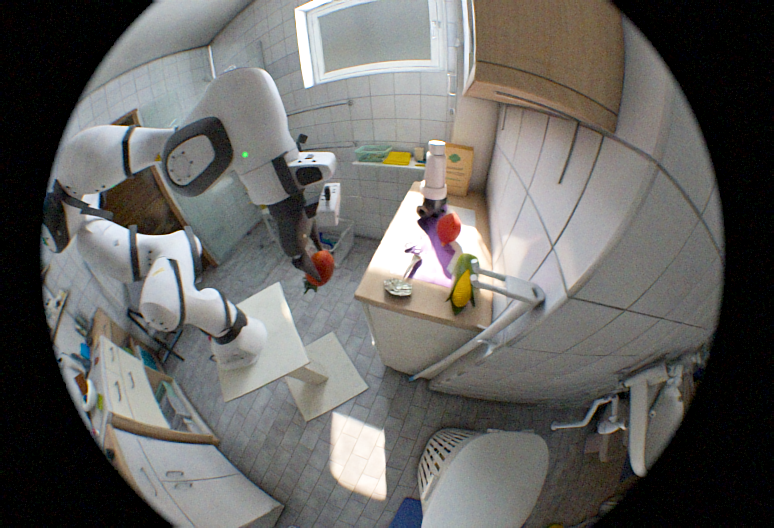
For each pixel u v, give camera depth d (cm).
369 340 115.6
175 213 109.1
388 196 141.4
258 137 15.4
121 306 54.0
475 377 43.7
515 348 24.2
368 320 51.2
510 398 64.9
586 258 11.3
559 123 14.6
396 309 39.8
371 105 94.3
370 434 74.6
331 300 138.0
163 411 41.7
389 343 60.9
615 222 7.5
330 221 23.8
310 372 77.7
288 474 51.3
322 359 106.0
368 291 42.4
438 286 42.0
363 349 111.5
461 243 51.0
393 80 78.9
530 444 26.4
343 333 119.6
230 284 152.1
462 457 29.8
